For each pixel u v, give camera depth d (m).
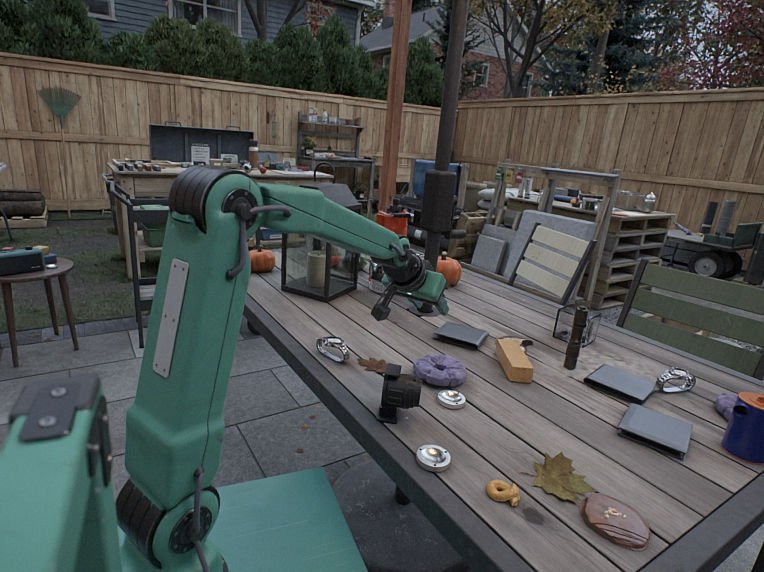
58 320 2.813
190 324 0.438
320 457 1.781
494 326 1.221
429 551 1.334
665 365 1.061
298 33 8.365
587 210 3.705
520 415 0.818
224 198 0.430
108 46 6.769
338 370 0.931
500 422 0.793
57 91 5.646
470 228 4.282
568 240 2.022
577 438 0.769
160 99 6.258
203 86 6.474
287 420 1.997
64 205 6.017
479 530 0.566
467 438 0.744
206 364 0.453
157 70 6.754
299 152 7.404
